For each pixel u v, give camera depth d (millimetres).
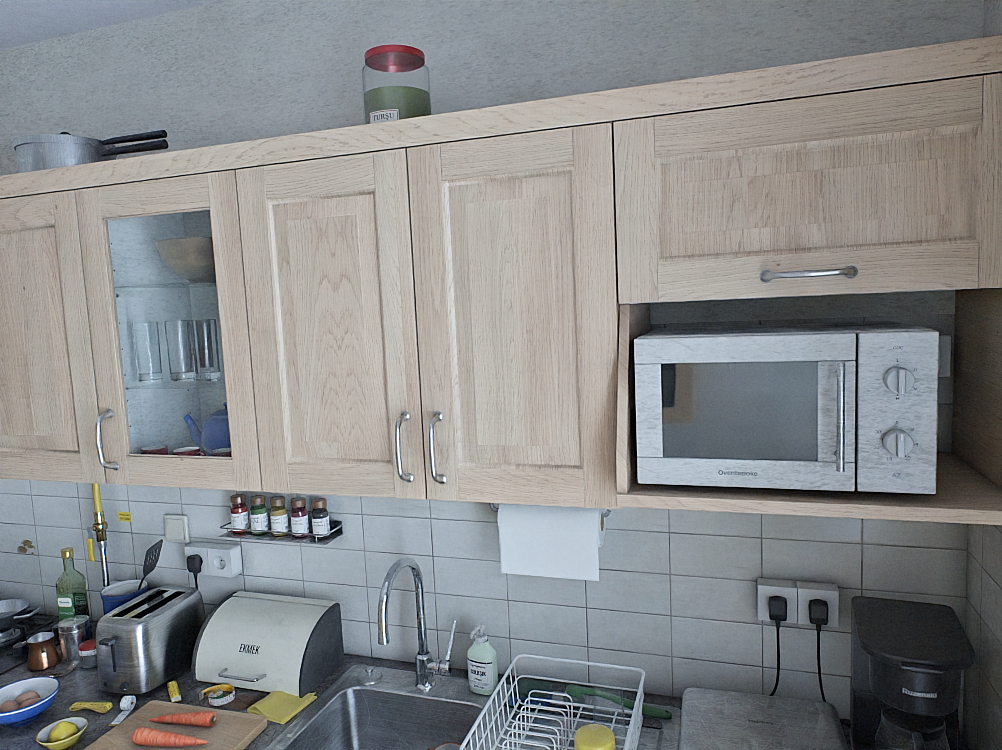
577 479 1319
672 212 1215
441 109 1674
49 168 1723
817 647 1482
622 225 1239
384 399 1438
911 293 1408
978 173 1066
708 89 1156
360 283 1417
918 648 1211
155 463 1638
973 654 1187
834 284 1144
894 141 1101
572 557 1536
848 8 1386
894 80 1083
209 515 2025
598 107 1218
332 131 1371
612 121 1232
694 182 1195
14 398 1759
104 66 1970
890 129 1094
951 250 1087
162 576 2108
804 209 1146
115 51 1952
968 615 1417
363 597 1892
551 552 1550
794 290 1164
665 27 1496
